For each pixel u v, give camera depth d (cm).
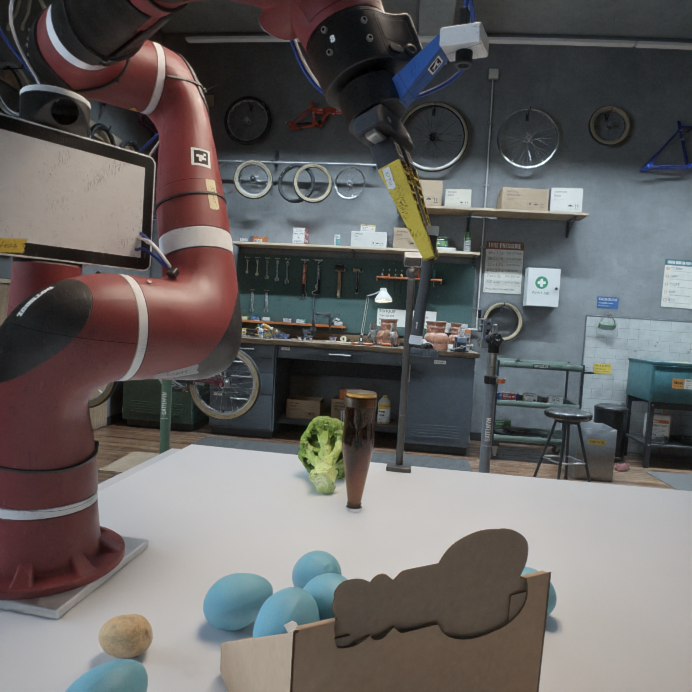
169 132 76.6
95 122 430.3
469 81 500.6
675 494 119.0
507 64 496.0
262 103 513.2
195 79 78.4
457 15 471.8
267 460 128.8
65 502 63.5
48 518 62.4
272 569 72.8
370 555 79.2
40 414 59.1
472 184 505.0
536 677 44.6
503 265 504.9
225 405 469.5
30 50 66.1
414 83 46.4
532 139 496.8
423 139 508.0
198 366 69.4
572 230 496.8
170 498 98.0
